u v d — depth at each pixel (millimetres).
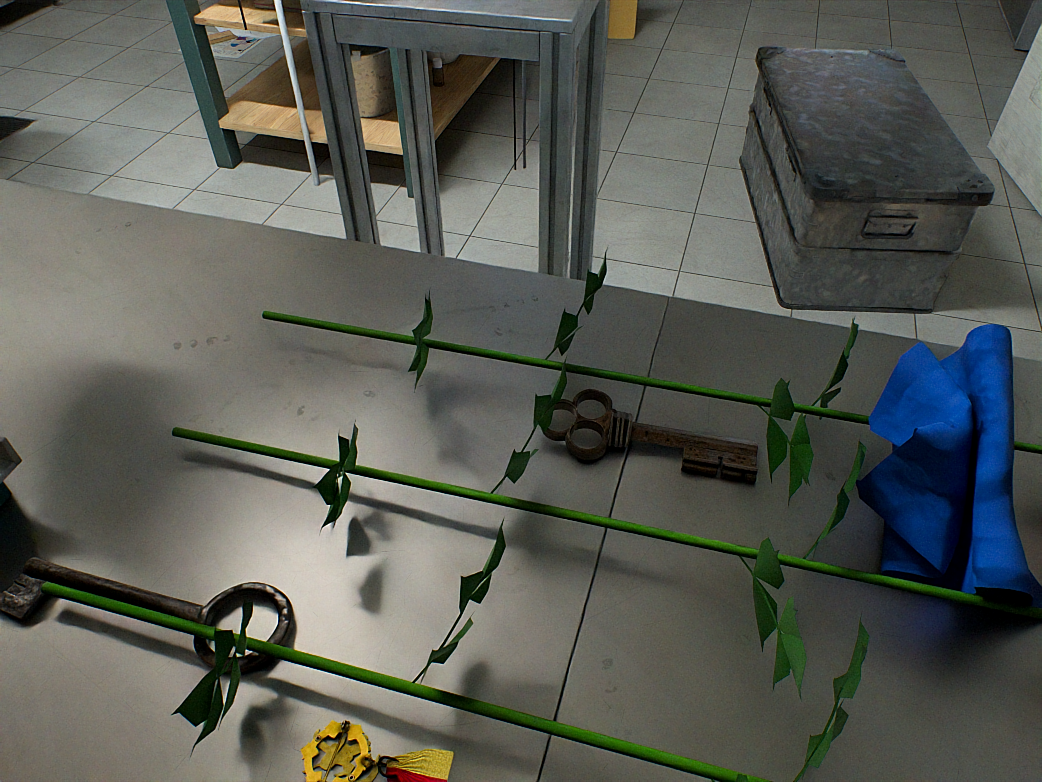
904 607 397
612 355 532
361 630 388
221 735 352
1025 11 3111
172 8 2165
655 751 321
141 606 390
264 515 438
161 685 368
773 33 3313
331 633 387
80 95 2885
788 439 431
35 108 2809
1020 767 342
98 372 520
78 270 601
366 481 455
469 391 507
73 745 349
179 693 365
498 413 493
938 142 1898
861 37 3279
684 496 447
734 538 427
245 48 3196
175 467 462
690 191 2404
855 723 355
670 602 399
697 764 317
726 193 2395
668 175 2472
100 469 461
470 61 2697
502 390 508
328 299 576
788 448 473
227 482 454
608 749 325
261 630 388
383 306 570
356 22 1009
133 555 419
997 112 2784
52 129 2695
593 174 1416
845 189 1741
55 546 423
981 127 2703
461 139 2642
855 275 1916
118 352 534
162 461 466
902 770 341
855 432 482
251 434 481
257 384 512
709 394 470
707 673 372
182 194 2392
